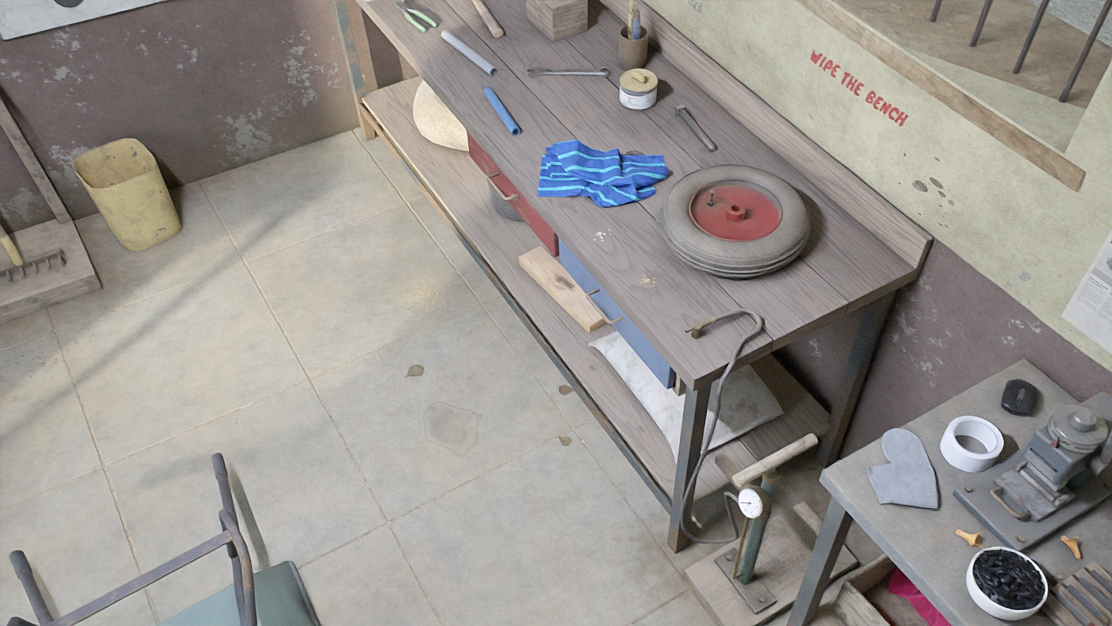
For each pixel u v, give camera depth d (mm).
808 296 2177
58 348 3219
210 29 3408
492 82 2723
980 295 2124
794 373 2925
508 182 2621
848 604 2300
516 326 3267
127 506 2829
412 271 3441
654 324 2127
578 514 2790
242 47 3508
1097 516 1835
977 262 2091
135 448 2959
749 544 2438
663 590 2636
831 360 2723
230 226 3598
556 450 2935
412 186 3742
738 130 2572
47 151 3402
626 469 2889
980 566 1699
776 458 2148
